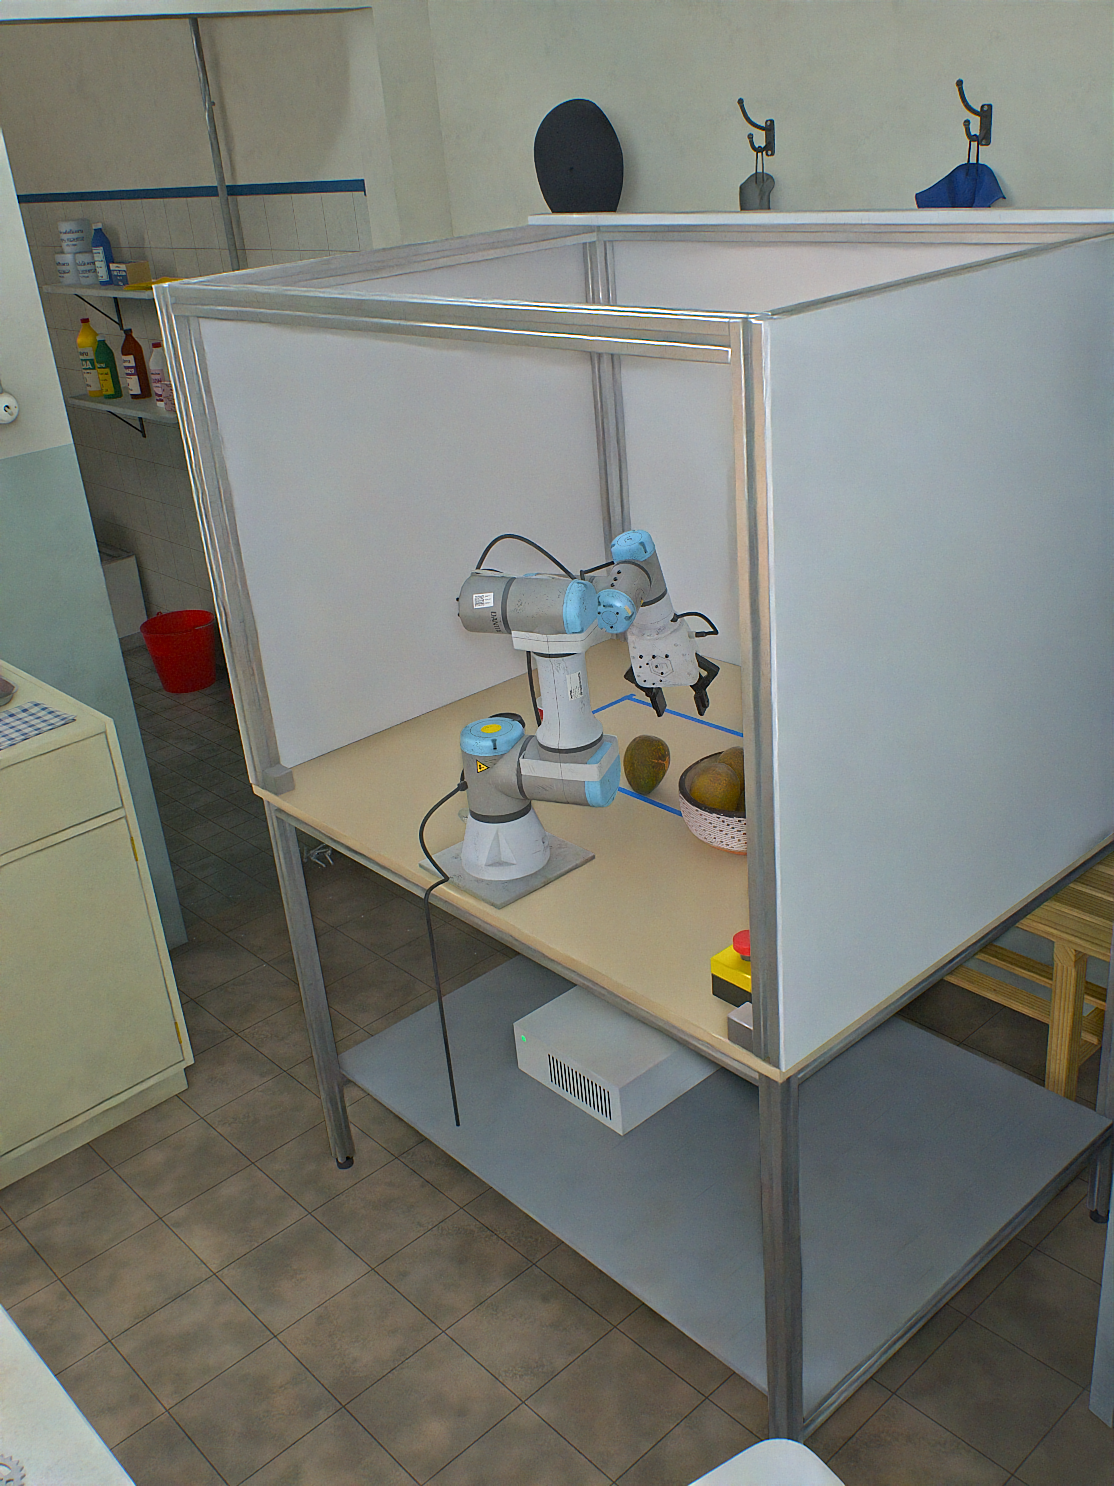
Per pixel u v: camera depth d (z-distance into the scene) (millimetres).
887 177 2545
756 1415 2106
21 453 2901
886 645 1463
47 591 3014
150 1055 2817
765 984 1533
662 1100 2407
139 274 4491
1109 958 2364
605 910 1890
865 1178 2219
